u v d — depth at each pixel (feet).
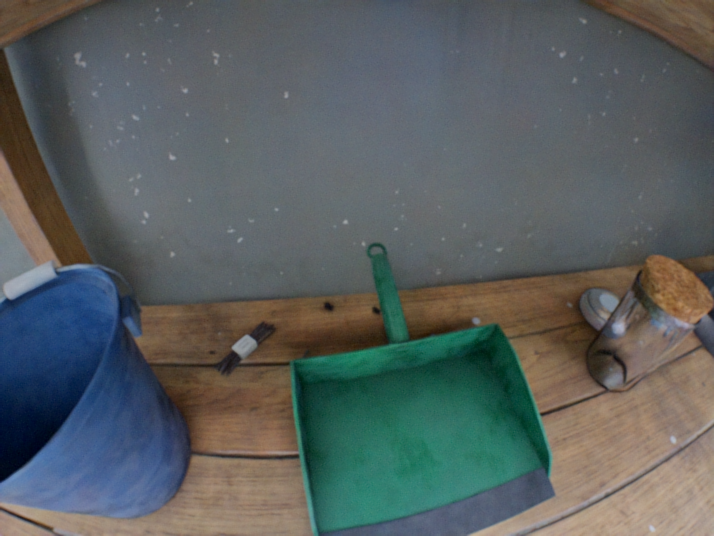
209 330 1.358
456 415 1.020
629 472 0.727
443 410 1.040
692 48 0.736
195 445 0.912
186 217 1.362
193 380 1.135
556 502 0.716
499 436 0.934
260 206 1.385
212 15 0.819
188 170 1.213
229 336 1.335
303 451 0.810
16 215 0.840
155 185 1.226
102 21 0.714
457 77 1.083
